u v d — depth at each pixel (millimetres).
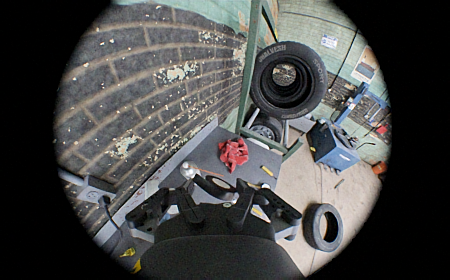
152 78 213
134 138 234
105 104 130
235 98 844
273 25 411
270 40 1094
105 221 139
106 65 99
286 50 427
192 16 188
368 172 832
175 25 175
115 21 63
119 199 208
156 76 223
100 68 90
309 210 750
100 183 134
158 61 203
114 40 85
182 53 250
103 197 120
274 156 514
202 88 431
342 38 534
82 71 61
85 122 96
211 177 144
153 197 64
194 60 309
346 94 986
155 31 144
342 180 927
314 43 913
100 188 123
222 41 366
